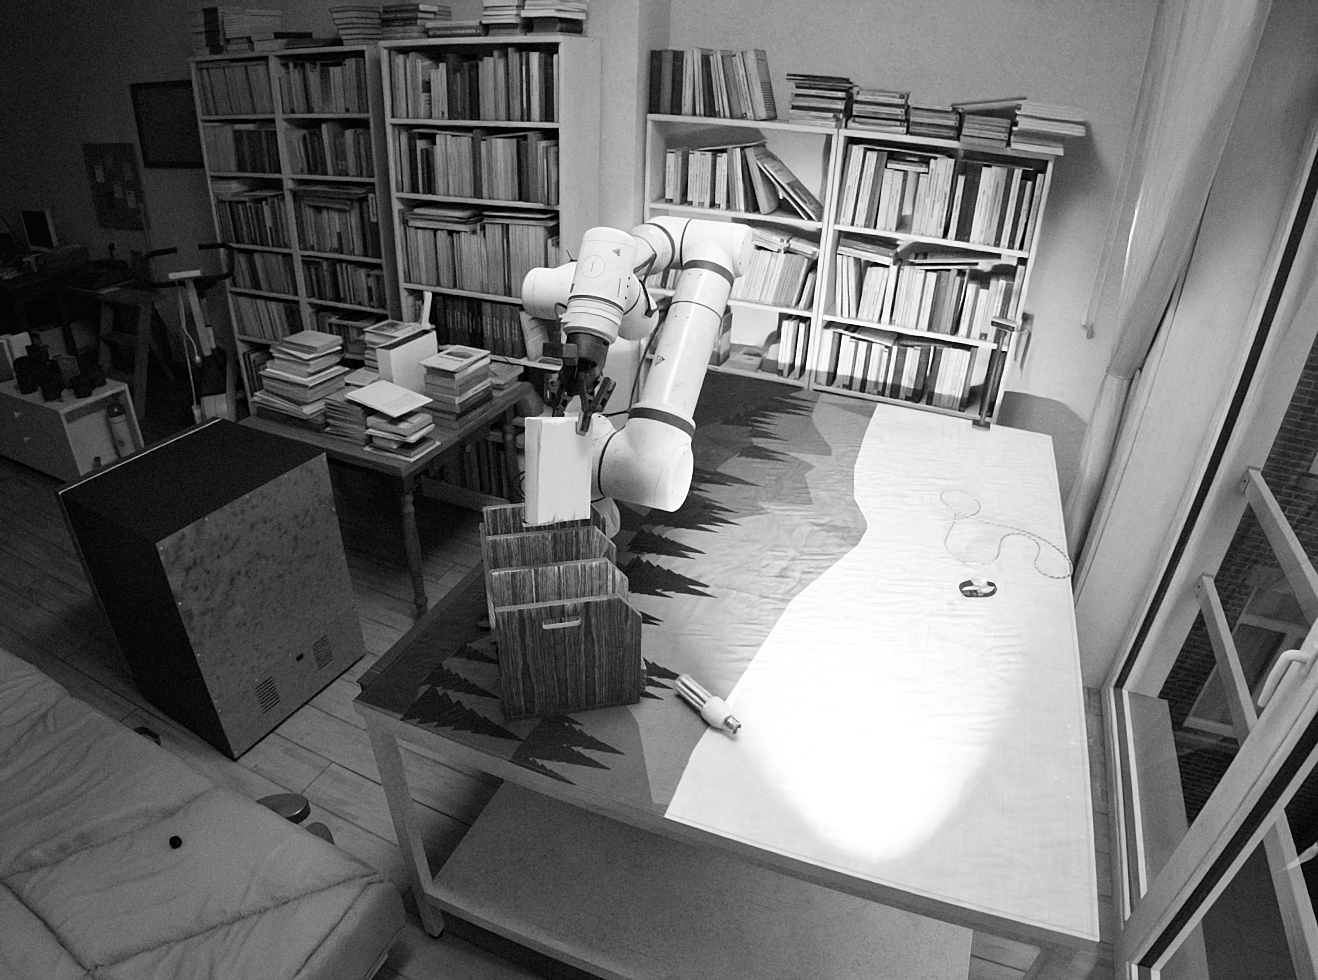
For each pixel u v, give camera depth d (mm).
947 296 2759
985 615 1700
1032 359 2949
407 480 2577
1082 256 2711
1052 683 1506
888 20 2608
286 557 2266
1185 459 2229
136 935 1382
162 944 1383
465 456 3518
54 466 3603
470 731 1354
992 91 2584
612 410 3456
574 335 1331
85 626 2737
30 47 4313
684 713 1419
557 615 1289
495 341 3170
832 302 3109
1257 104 1762
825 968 1573
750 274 3020
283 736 2362
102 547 2035
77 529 2077
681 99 2802
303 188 3539
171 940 1391
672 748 1343
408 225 3075
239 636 2161
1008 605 1734
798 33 2744
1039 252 2766
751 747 1351
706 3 2814
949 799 1253
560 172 2719
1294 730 1244
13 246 5228
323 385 2675
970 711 1437
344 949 1463
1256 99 1758
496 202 2875
